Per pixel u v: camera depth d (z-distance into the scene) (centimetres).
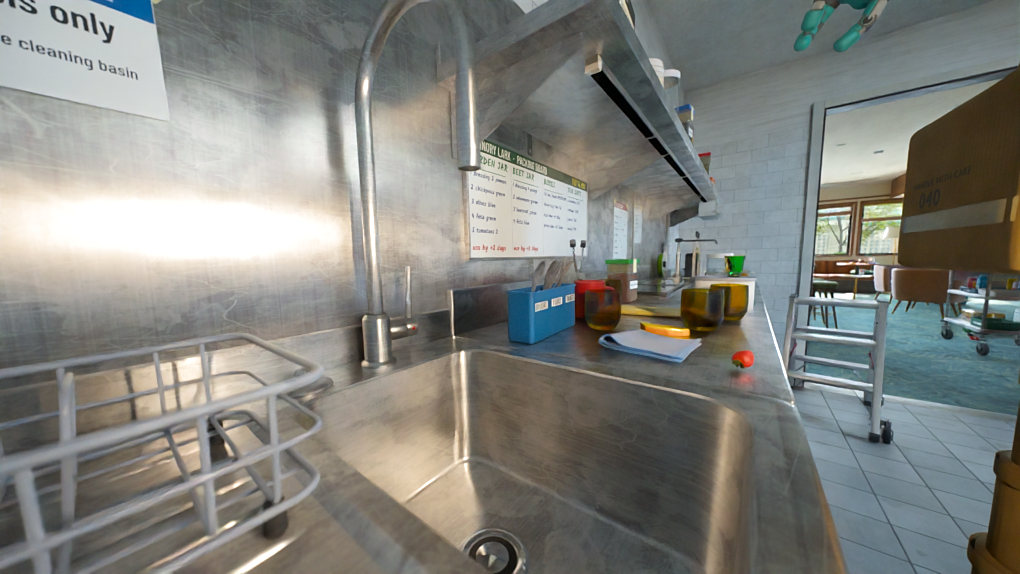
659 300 113.7
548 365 49.3
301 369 41.3
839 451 170.2
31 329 28.9
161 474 26.2
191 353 37.3
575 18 47.1
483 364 57.5
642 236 193.2
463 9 33.1
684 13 189.3
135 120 33.1
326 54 47.4
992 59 187.3
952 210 53.7
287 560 18.3
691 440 37.6
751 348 54.2
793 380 244.5
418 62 60.3
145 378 33.5
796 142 241.7
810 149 236.6
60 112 29.5
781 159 247.7
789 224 248.5
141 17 32.9
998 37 185.4
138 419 33.3
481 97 63.2
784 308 255.0
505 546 40.5
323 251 48.4
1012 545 53.4
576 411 46.6
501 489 50.6
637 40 56.3
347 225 51.1
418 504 47.9
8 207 27.7
